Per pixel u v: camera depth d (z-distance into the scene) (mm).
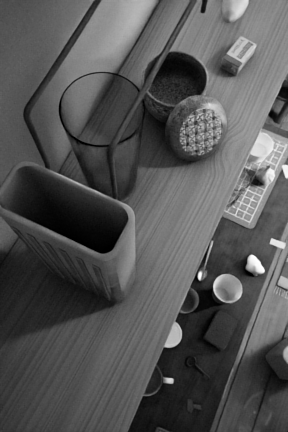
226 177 532
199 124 496
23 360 456
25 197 343
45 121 444
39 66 389
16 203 333
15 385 448
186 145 505
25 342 462
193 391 1183
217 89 576
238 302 1266
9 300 477
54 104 447
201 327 1240
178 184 528
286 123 2525
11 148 403
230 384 2034
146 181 529
